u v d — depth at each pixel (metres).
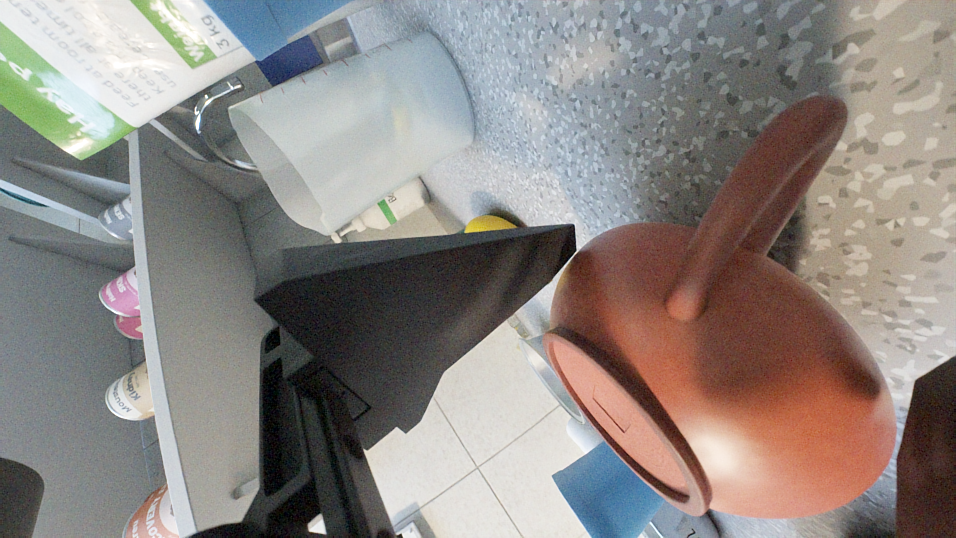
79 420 0.397
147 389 0.314
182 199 0.481
